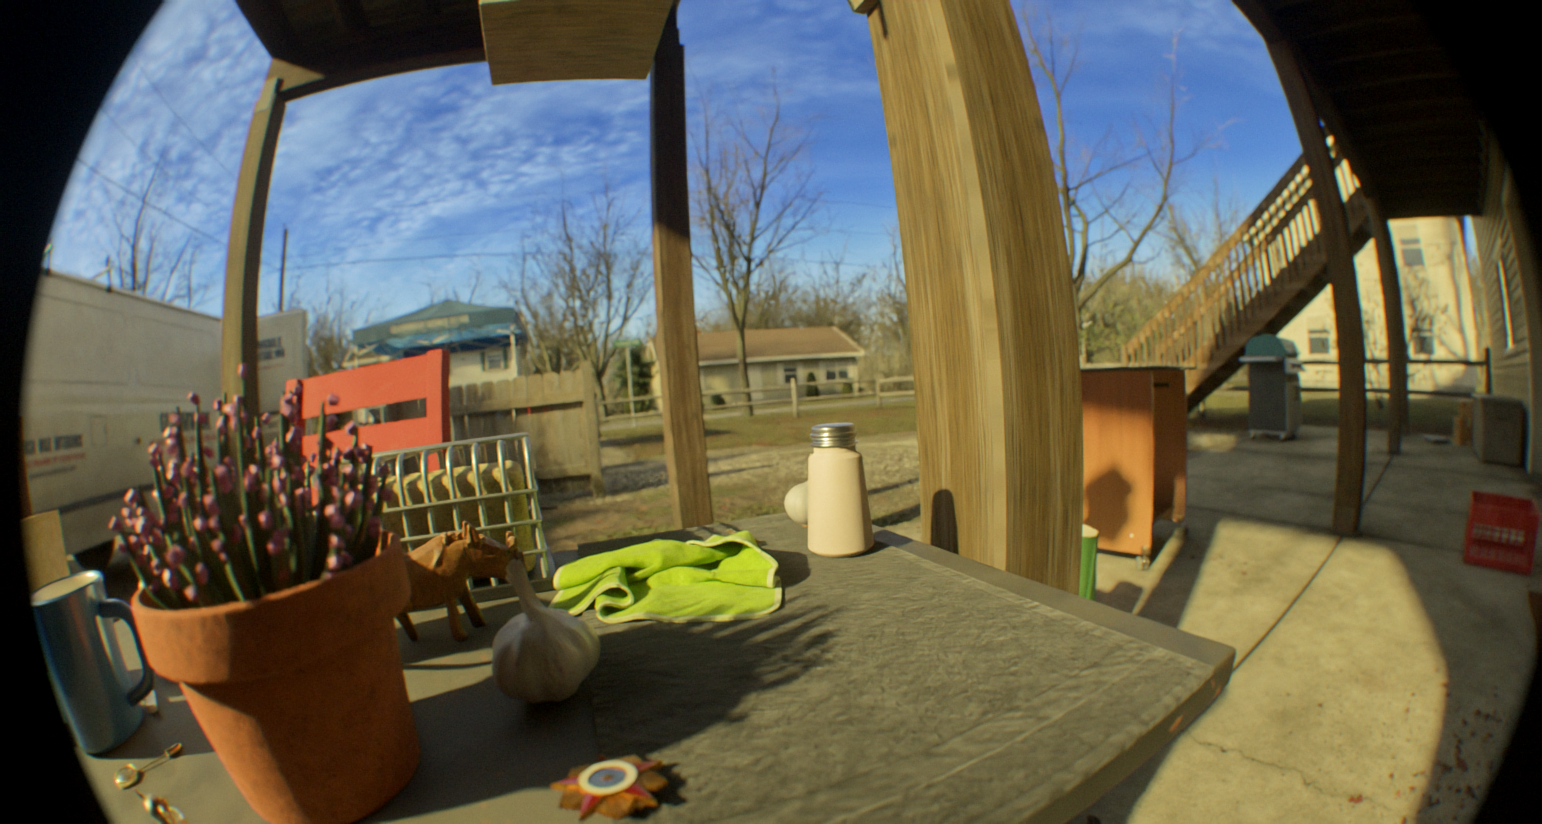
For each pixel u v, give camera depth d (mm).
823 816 159
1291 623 1079
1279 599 1236
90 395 1127
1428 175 1882
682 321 2061
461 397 4068
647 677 268
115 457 1410
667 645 307
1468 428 2318
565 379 4413
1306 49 1505
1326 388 5106
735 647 301
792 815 161
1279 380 4003
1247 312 4910
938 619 314
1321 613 1061
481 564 328
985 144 463
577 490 4522
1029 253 490
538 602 249
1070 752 170
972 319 496
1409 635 740
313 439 865
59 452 802
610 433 15438
